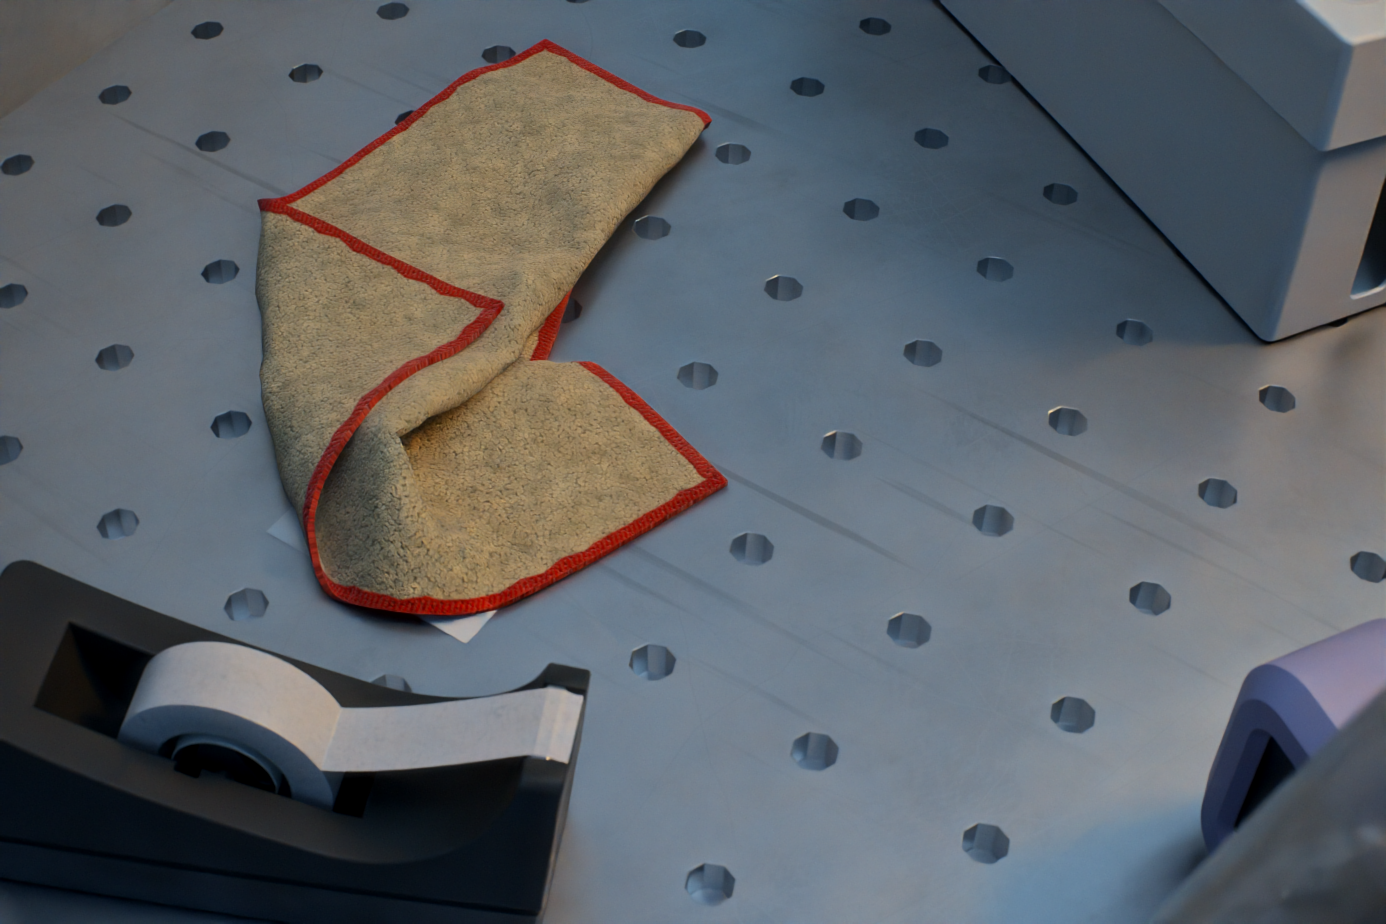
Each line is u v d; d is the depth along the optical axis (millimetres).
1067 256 683
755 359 642
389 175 693
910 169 712
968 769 536
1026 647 565
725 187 701
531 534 585
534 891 468
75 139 712
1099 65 695
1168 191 680
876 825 523
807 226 688
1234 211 647
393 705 500
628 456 608
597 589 575
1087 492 607
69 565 573
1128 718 549
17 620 479
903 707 550
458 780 479
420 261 651
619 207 673
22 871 493
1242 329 661
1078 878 513
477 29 764
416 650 557
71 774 462
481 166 695
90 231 676
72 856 481
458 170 693
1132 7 665
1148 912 506
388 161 699
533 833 457
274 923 495
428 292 636
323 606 567
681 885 508
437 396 586
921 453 616
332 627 562
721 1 782
